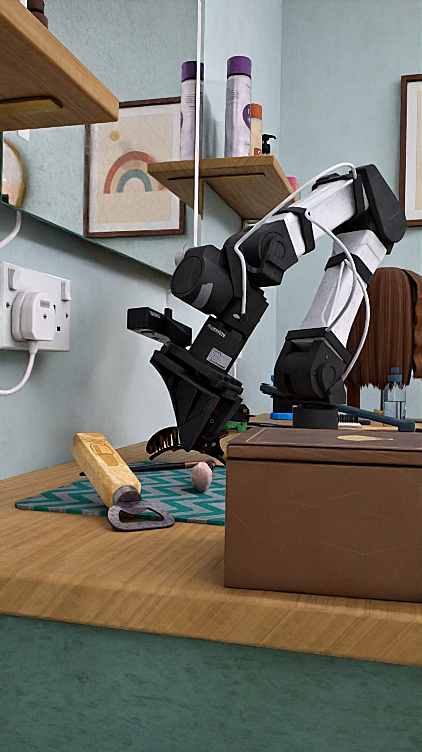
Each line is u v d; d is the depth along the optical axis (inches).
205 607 14.17
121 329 41.46
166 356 32.78
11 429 29.79
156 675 14.96
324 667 13.99
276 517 14.33
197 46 50.92
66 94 21.49
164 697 14.91
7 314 26.91
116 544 17.98
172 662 14.86
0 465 29.01
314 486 14.18
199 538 18.78
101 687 15.31
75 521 20.58
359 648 13.35
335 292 36.60
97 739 15.33
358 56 91.30
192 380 31.94
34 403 31.64
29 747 15.78
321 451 14.15
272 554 14.35
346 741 13.88
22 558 16.51
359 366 63.66
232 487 14.52
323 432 17.43
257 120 59.78
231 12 66.52
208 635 14.16
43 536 18.69
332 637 13.48
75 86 20.87
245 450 14.46
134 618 14.59
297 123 93.46
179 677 14.82
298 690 14.13
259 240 32.22
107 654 15.27
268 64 85.37
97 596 14.82
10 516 21.10
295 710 14.15
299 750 14.13
